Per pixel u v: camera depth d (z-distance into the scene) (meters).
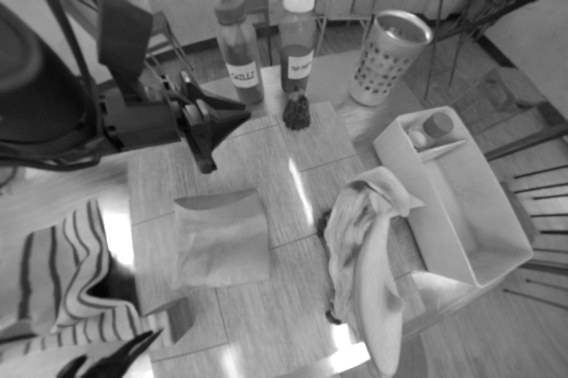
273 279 0.224
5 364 0.184
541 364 0.739
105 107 0.108
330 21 1.470
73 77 0.074
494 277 0.159
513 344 0.768
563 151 1.153
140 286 0.218
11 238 0.232
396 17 0.214
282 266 0.229
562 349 0.759
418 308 0.213
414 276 0.226
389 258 0.232
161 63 1.367
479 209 0.220
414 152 0.201
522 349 0.759
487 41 1.474
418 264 0.231
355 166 0.273
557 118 1.194
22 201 0.252
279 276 0.226
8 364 0.184
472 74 1.381
